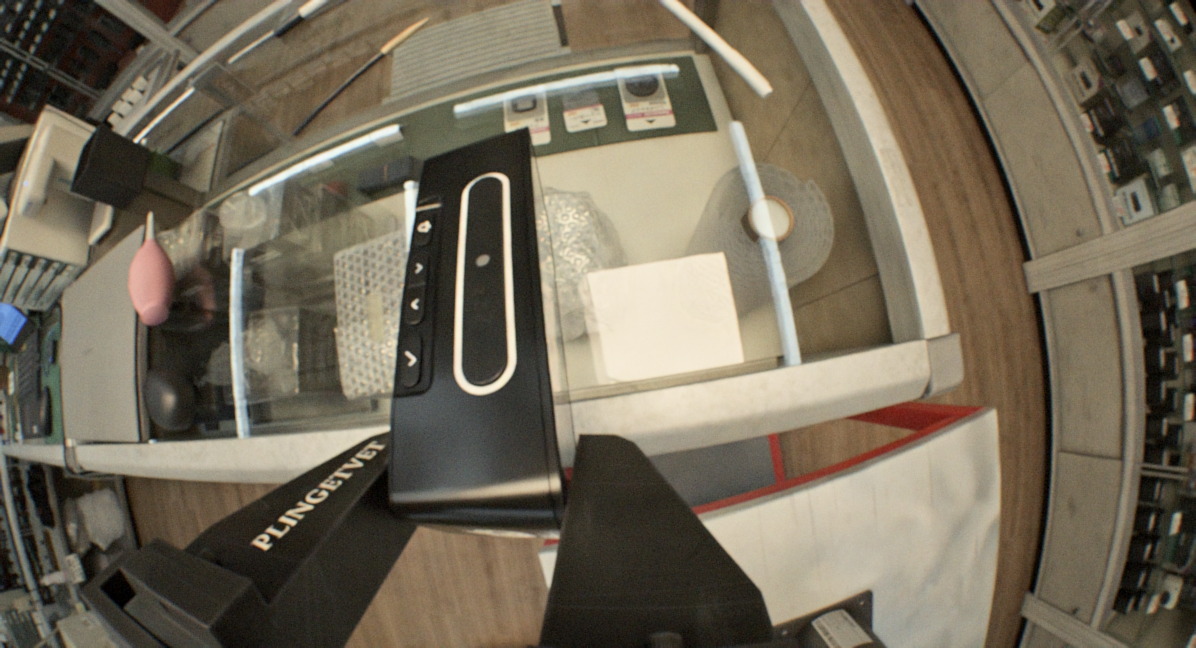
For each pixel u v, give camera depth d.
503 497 0.084
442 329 0.105
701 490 0.809
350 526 0.079
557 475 0.083
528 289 0.105
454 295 0.109
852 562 0.255
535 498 0.083
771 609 0.260
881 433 1.059
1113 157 0.461
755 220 0.318
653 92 0.579
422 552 1.189
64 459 0.330
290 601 0.056
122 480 1.371
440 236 0.126
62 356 0.324
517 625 1.139
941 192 1.076
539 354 0.096
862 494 0.259
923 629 0.237
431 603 1.174
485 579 1.161
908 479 0.254
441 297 0.110
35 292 0.314
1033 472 0.943
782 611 0.258
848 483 0.261
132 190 0.322
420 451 0.091
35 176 0.181
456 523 0.087
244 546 0.063
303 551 0.065
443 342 0.103
